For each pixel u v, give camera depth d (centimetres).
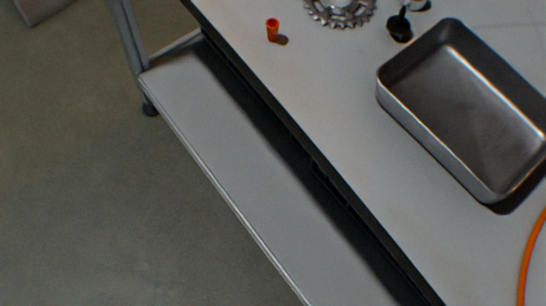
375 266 116.5
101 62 154.4
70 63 154.3
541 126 47.9
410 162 47.2
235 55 51.1
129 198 141.5
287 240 117.9
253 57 50.2
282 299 134.2
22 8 149.0
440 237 45.2
